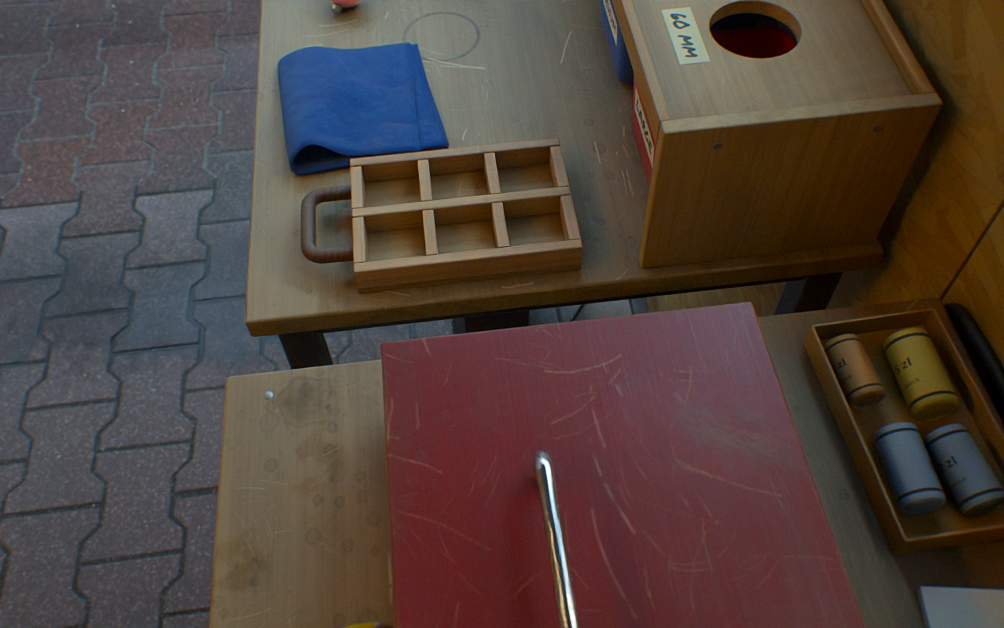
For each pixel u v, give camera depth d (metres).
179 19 2.277
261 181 0.778
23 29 2.263
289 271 0.721
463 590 0.444
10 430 1.616
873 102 0.608
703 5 0.689
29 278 1.814
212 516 1.515
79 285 1.800
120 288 1.793
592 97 0.829
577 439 0.490
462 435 0.493
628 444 0.487
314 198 0.736
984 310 0.617
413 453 0.487
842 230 0.705
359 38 0.885
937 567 0.534
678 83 0.639
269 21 0.903
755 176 0.642
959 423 0.583
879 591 0.526
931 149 0.660
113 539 1.495
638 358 0.518
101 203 1.925
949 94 0.630
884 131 0.620
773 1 0.689
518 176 0.767
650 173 0.743
